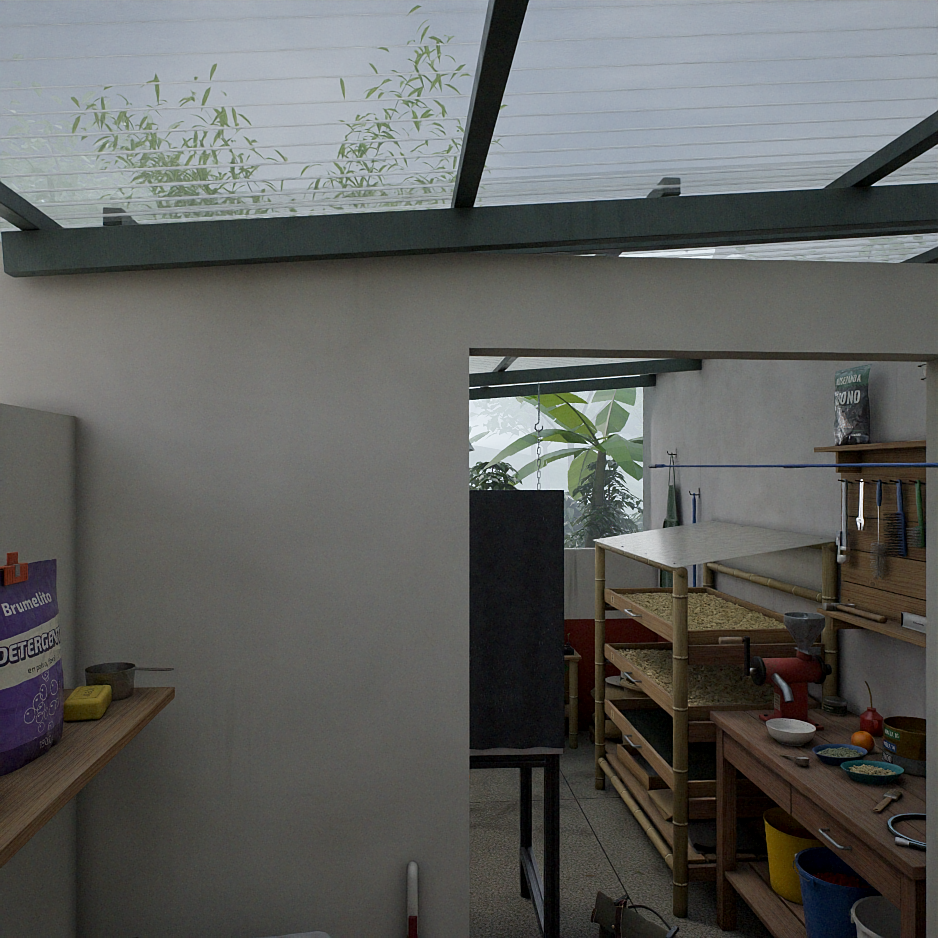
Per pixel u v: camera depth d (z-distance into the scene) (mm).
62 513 1544
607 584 5692
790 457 3770
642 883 3558
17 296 1599
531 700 2695
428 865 1668
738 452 4351
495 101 1154
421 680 1667
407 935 1640
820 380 3500
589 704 5680
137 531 1619
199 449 1629
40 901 1449
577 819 4219
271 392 1641
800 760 2632
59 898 1530
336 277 1652
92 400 1611
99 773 1613
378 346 1659
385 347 1660
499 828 4111
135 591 1618
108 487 1614
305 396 1647
